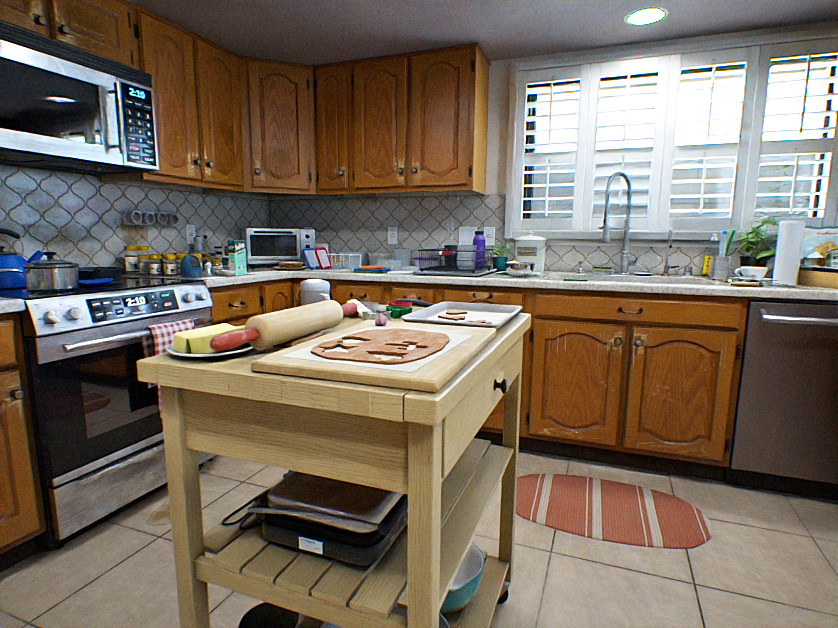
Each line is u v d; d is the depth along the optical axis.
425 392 0.689
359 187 2.990
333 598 0.826
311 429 0.790
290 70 2.929
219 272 2.616
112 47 2.106
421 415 0.669
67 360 1.682
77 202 2.327
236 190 2.885
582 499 2.130
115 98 2.001
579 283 2.300
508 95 2.902
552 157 2.831
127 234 2.580
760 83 2.427
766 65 2.407
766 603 1.529
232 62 2.760
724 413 2.173
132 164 2.139
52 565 1.684
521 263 2.413
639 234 2.726
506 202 2.968
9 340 1.543
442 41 2.618
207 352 0.850
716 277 2.416
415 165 2.834
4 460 1.555
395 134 2.858
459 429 0.812
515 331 1.185
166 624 1.433
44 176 2.184
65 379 1.680
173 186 2.838
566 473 2.375
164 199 2.778
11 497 1.582
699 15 2.284
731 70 2.439
